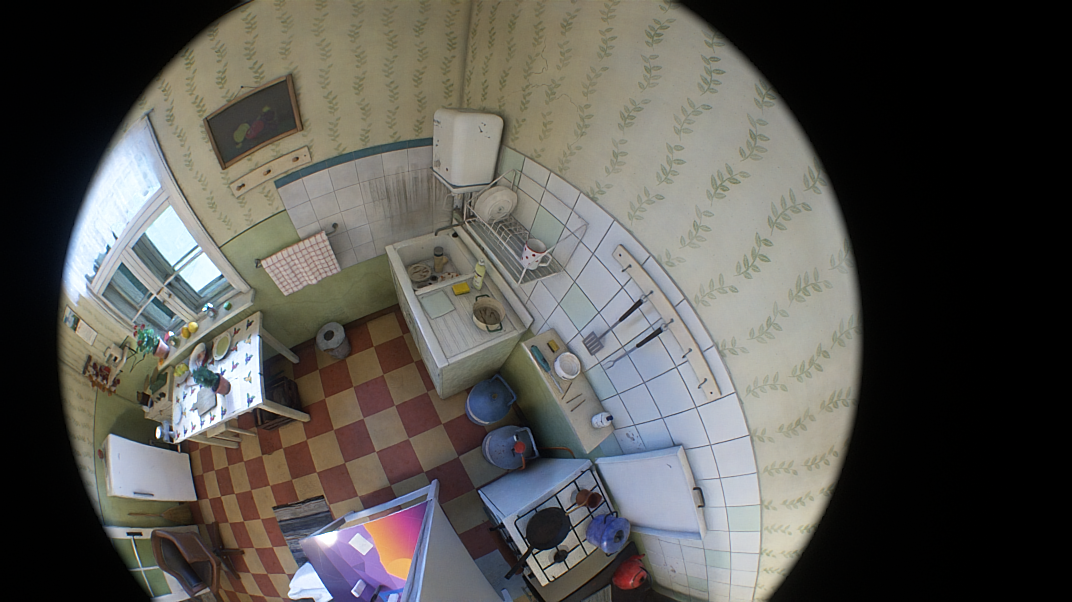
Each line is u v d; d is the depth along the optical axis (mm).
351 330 2063
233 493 1128
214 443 1064
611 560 641
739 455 242
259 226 839
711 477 332
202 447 1229
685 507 407
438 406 1811
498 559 1231
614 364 721
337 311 1791
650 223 412
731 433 282
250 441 1430
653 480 574
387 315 2168
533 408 1527
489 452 1327
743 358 253
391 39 334
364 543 724
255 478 1278
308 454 1497
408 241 1457
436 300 1240
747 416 237
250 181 601
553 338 974
